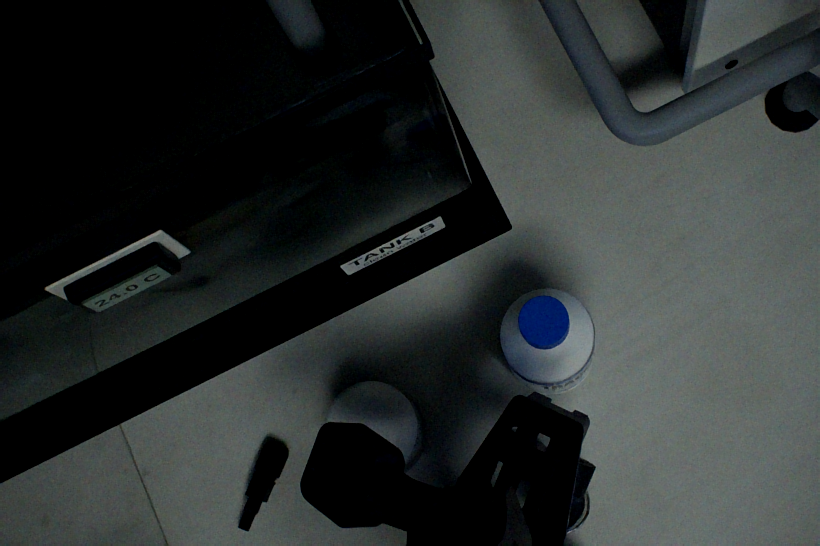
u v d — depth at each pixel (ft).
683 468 2.753
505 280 2.891
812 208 2.833
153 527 2.879
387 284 2.905
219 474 2.885
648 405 2.791
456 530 2.024
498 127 2.968
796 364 2.767
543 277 2.881
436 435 2.838
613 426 2.791
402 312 2.907
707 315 2.814
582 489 2.329
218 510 2.868
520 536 2.022
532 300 2.445
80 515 2.907
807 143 2.865
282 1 2.064
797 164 2.858
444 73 3.013
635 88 2.944
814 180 2.845
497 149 2.957
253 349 2.915
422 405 2.856
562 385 2.660
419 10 3.055
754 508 2.717
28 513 2.924
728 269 2.829
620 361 2.819
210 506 2.872
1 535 2.922
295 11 2.111
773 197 2.849
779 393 2.759
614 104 2.532
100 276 2.107
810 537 2.690
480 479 2.241
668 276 2.844
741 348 2.790
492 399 2.838
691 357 2.800
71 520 2.908
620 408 2.797
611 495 2.761
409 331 2.895
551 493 2.253
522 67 2.991
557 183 2.922
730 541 2.709
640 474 2.762
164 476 2.900
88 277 2.109
